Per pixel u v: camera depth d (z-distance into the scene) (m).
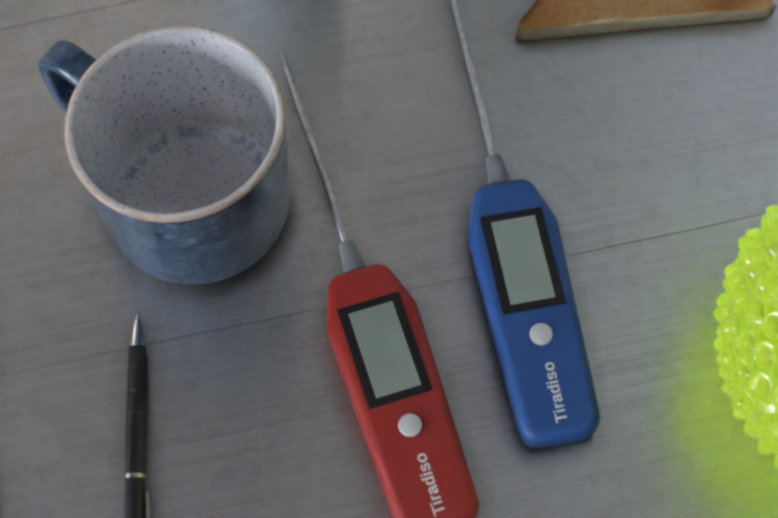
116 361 0.671
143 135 0.697
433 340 0.673
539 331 0.651
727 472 0.645
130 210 0.597
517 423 0.643
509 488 0.644
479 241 0.672
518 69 0.733
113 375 0.668
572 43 0.739
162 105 0.685
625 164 0.710
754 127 0.718
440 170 0.709
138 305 0.682
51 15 0.750
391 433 0.635
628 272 0.686
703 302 0.679
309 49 0.739
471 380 0.665
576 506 0.640
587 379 0.644
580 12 0.733
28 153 0.716
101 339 0.675
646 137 0.716
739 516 0.637
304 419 0.658
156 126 0.698
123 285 0.686
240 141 0.706
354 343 0.651
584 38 0.740
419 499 0.622
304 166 0.711
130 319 0.679
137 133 0.692
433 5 0.749
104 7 0.752
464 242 0.694
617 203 0.701
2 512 0.641
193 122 0.706
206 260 0.645
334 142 0.716
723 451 0.649
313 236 0.696
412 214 0.700
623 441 0.652
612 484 0.644
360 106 0.725
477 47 0.738
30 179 0.710
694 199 0.702
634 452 0.650
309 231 0.697
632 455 0.649
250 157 0.704
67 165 0.713
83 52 0.638
